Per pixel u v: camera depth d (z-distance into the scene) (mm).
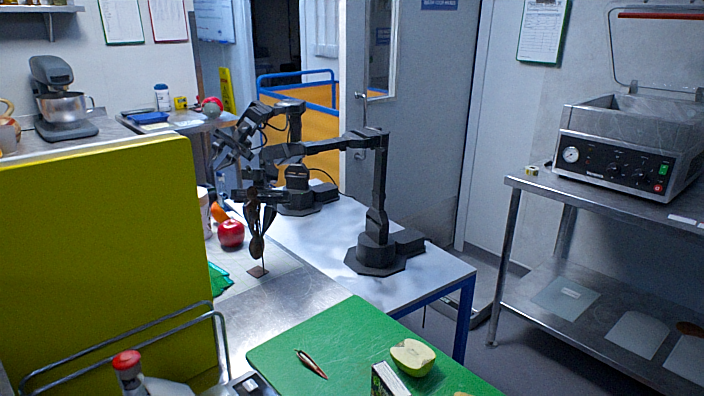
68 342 643
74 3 2474
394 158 2372
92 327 660
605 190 1690
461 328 1513
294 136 1603
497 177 2663
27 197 554
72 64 2556
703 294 2011
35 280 589
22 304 587
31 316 599
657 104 1820
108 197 619
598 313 1998
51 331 622
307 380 805
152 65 2845
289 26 6823
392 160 2366
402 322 2339
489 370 2035
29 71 2433
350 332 924
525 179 1790
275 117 3010
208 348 818
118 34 2641
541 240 2552
